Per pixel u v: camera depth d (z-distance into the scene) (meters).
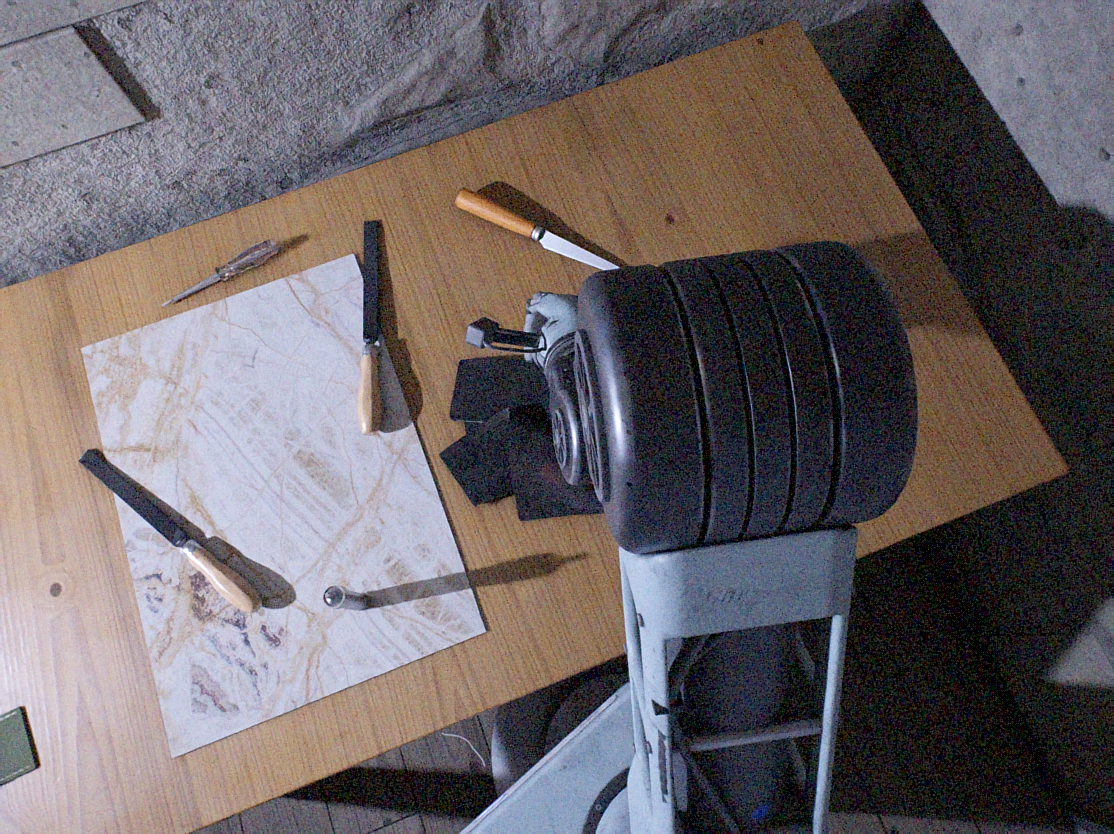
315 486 0.810
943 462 0.806
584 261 0.881
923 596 1.575
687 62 0.961
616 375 0.229
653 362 0.229
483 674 0.754
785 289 0.238
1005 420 0.818
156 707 0.751
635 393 0.227
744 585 0.268
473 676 0.754
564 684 1.494
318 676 0.754
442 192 0.913
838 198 0.900
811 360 0.228
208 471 0.817
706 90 0.948
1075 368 1.060
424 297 0.874
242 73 0.779
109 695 0.756
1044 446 0.809
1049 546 1.248
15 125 0.732
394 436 0.824
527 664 0.756
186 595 0.780
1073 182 0.956
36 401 0.847
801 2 1.002
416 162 0.926
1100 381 1.027
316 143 0.907
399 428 0.827
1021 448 0.809
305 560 0.788
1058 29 0.901
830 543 0.262
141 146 0.816
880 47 1.166
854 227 0.889
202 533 0.798
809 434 0.229
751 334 0.231
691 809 0.358
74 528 0.805
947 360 0.839
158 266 0.892
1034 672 1.411
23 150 0.760
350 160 0.956
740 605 0.273
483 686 0.751
